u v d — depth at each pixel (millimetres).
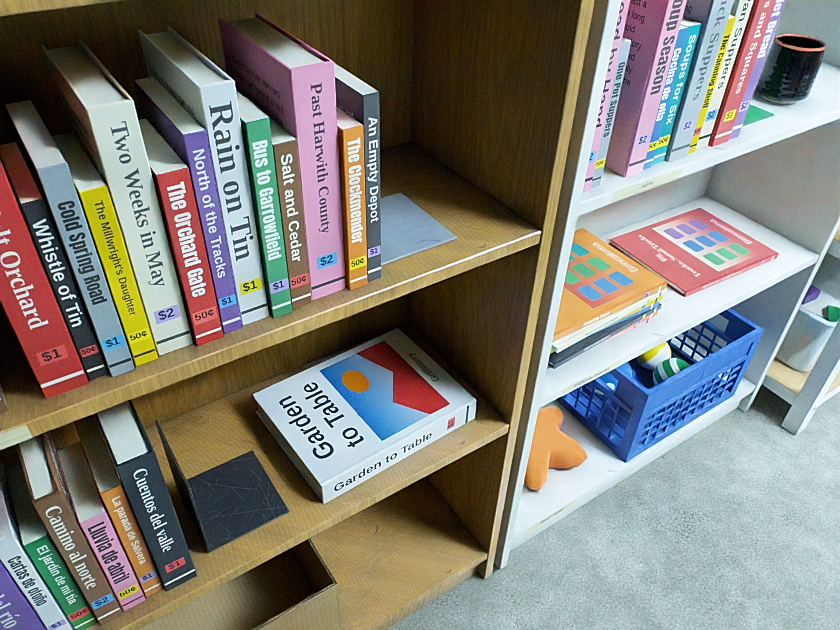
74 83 510
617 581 1298
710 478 1492
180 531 753
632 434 1355
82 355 570
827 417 1642
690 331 1702
